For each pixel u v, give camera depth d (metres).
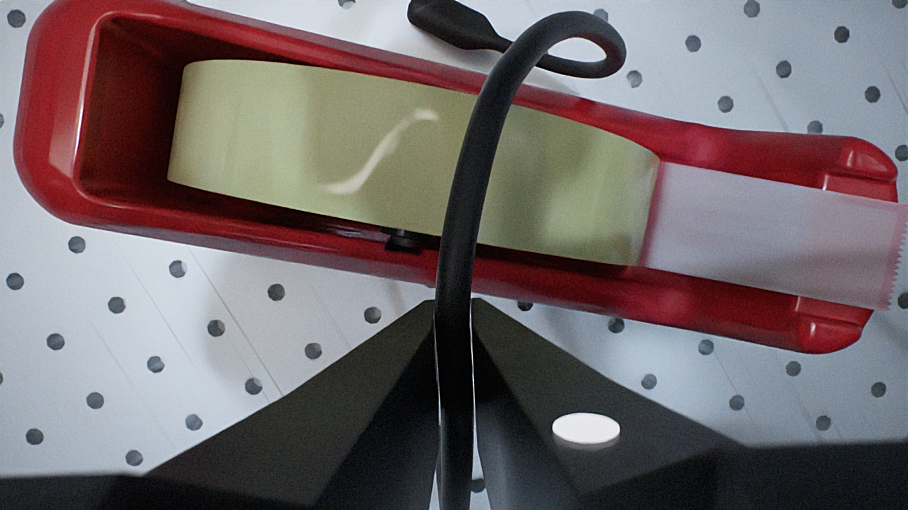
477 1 0.238
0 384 0.238
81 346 0.238
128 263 0.237
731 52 0.244
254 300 0.241
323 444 0.053
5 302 0.236
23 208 0.234
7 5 0.228
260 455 0.051
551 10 0.239
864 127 0.250
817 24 0.246
